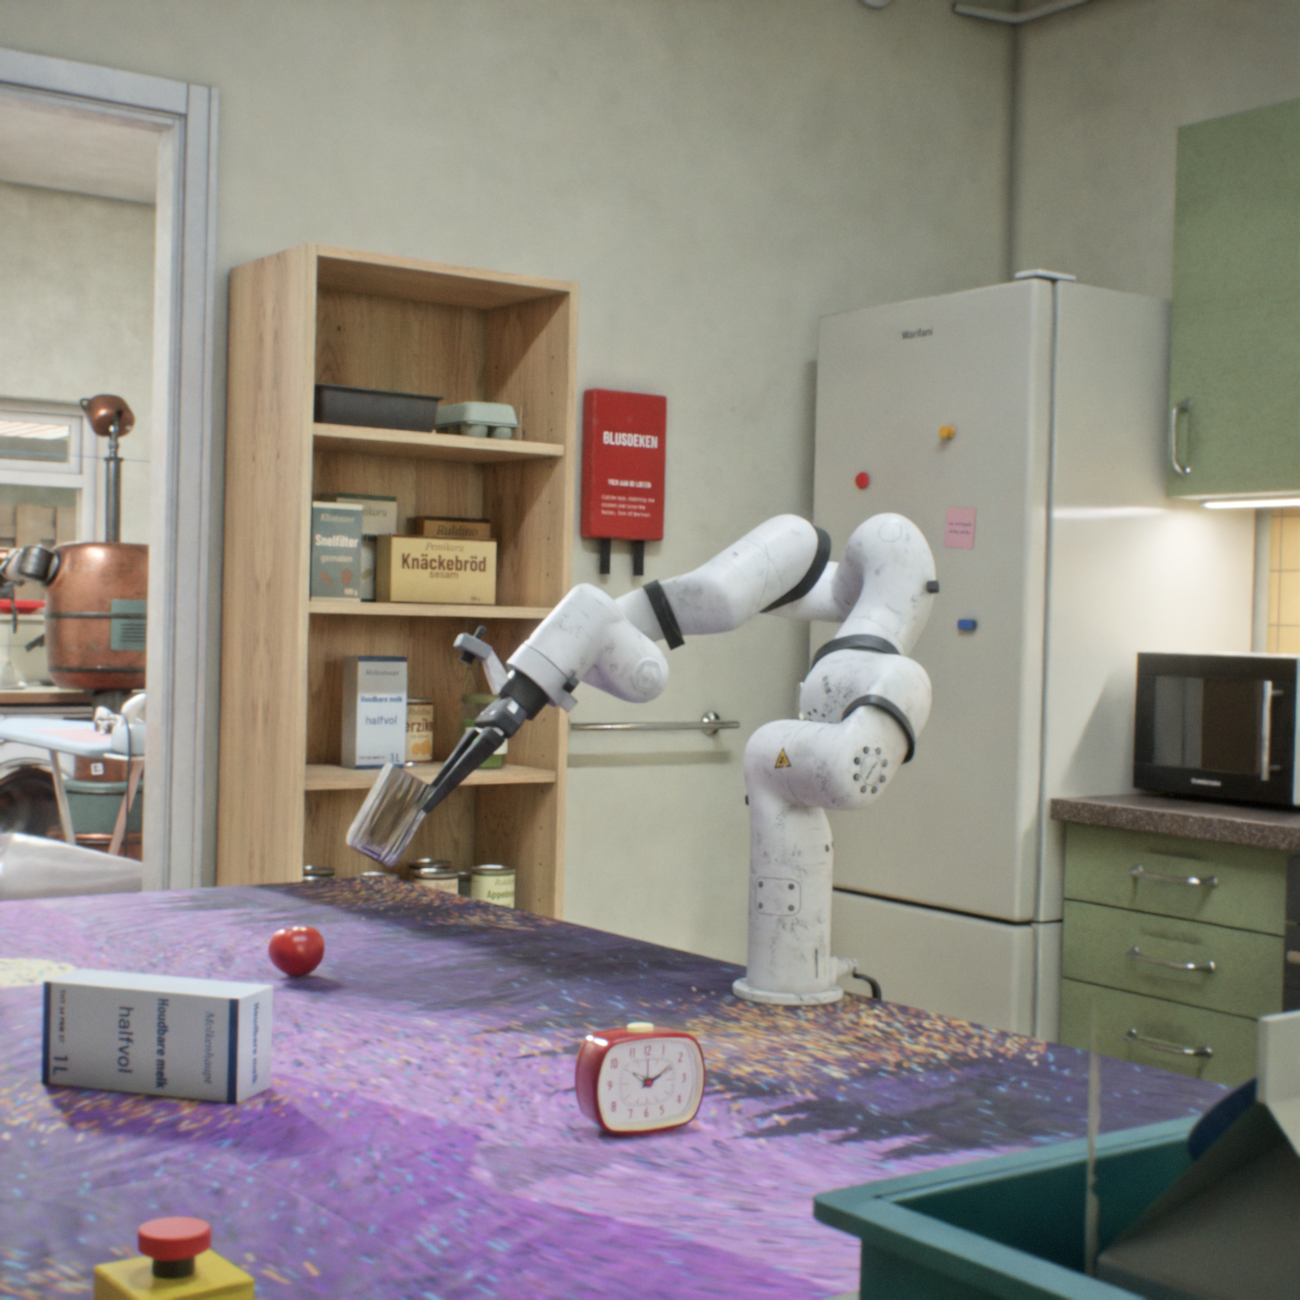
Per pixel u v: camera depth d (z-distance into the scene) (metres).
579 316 3.723
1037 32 4.344
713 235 3.908
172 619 3.256
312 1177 1.442
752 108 3.957
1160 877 3.249
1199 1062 3.235
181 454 3.247
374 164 3.457
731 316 3.941
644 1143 1.559
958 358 3.583
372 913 2.711
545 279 3.305
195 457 3.262
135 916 2.632
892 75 4.181
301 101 3.370
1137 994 3.347
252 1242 1.291
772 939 2.155
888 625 2.243
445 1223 1.341
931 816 3.627
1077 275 4.239
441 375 3.512
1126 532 3.590
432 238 3.530
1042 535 3.458
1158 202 4.058
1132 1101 1.740
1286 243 3.407
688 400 3.882
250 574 3.204
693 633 2.304
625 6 3.766
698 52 3.873
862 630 2.240
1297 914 3.033
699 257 3.889
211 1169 1.456
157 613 3.267
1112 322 3.551
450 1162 1.491
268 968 2.276
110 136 6.474
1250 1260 0.329
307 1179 1.437
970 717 3.547
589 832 3.770
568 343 3.338
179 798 3.262
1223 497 3.583
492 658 2.135
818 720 2.221
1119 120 4.147
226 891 2.886
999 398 3.496
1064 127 4.275
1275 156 3.428
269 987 1.699
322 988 2.164
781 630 4.041
